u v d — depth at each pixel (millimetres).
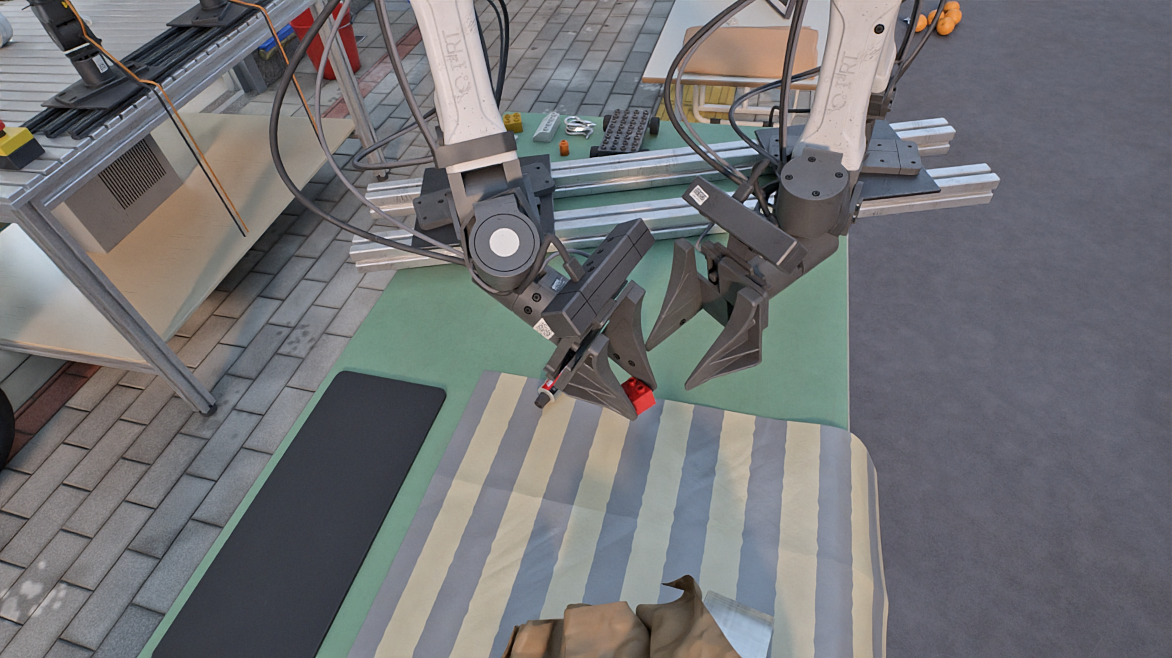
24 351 1649
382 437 681
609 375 563
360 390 729
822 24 1687
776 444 634
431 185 927
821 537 561
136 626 1316
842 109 575
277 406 1686
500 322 788
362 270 872
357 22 3516
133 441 1654
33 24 1783
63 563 1430
